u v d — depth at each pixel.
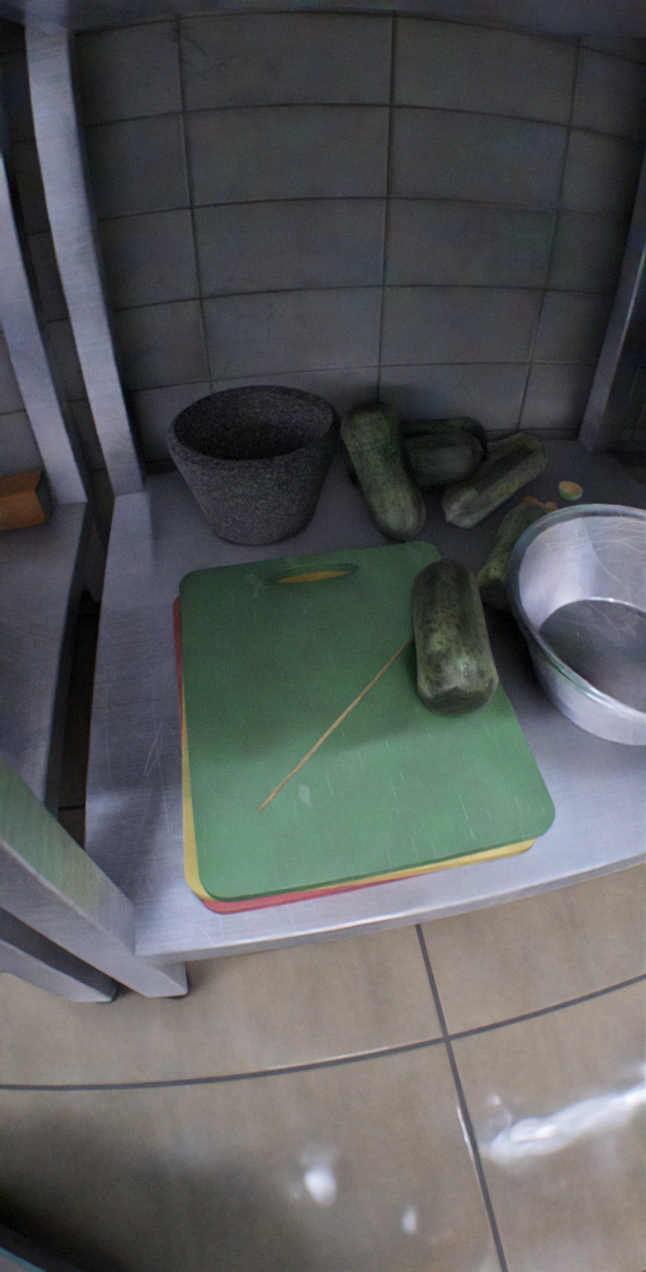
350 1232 0.363
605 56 0.410
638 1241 0.330
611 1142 0.403
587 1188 0.376
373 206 0.534
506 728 0.431
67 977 0.386
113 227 0.501
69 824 0.616
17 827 0.223
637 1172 0.379
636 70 0.420
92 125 0.417
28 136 0.407
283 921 0.371
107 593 0.567
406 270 0.594
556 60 0.418
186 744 0.433
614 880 0.577
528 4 0.255
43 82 0.333
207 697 0.448
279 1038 0.482
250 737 0.425
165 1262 0.334
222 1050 0.472
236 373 0.655
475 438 0.587
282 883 0.356
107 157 0.445
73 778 0.653
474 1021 0.491
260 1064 0.465
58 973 0.373
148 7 0.271
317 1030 0.487
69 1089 0.436
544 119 0.472
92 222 0.451
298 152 0.480
